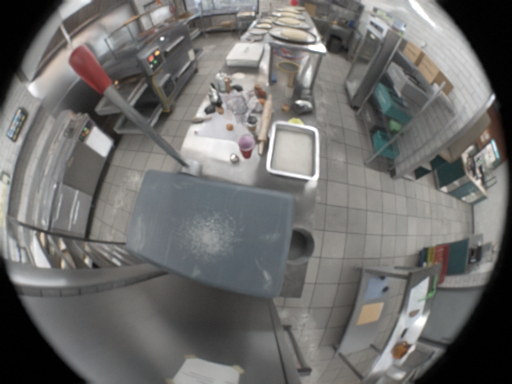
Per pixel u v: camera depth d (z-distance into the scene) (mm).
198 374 173
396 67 974
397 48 818
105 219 1688
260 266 317
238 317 579
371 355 821
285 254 327
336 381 703
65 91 1017
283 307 1336
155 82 1635
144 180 394
